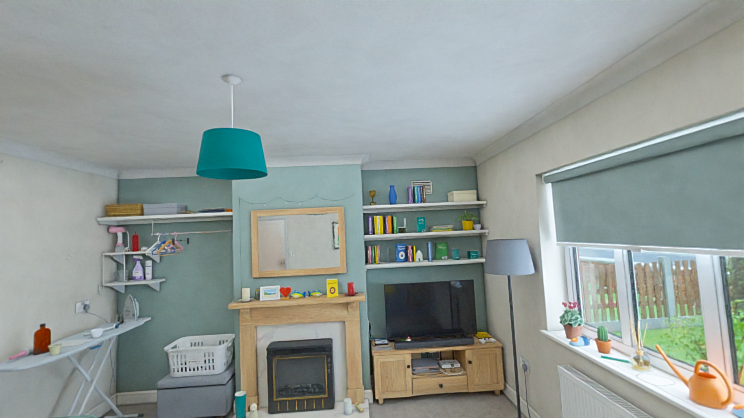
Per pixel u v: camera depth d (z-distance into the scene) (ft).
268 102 6.509
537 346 8.906
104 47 4.439
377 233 11.852
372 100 6.653
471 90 6.395
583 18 4.300
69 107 6.303
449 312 11.615
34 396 8.637
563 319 7.750
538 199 8.624
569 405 7.150
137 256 11.631
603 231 6.829
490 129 9.024
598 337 6.908
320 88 5.995
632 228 6.110
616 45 5.001
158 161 10.847
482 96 6.714
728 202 4.522
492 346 10.837
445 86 6.160
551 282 8.481
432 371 10.917
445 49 4.887
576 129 6.994
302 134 8.676
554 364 8.158
